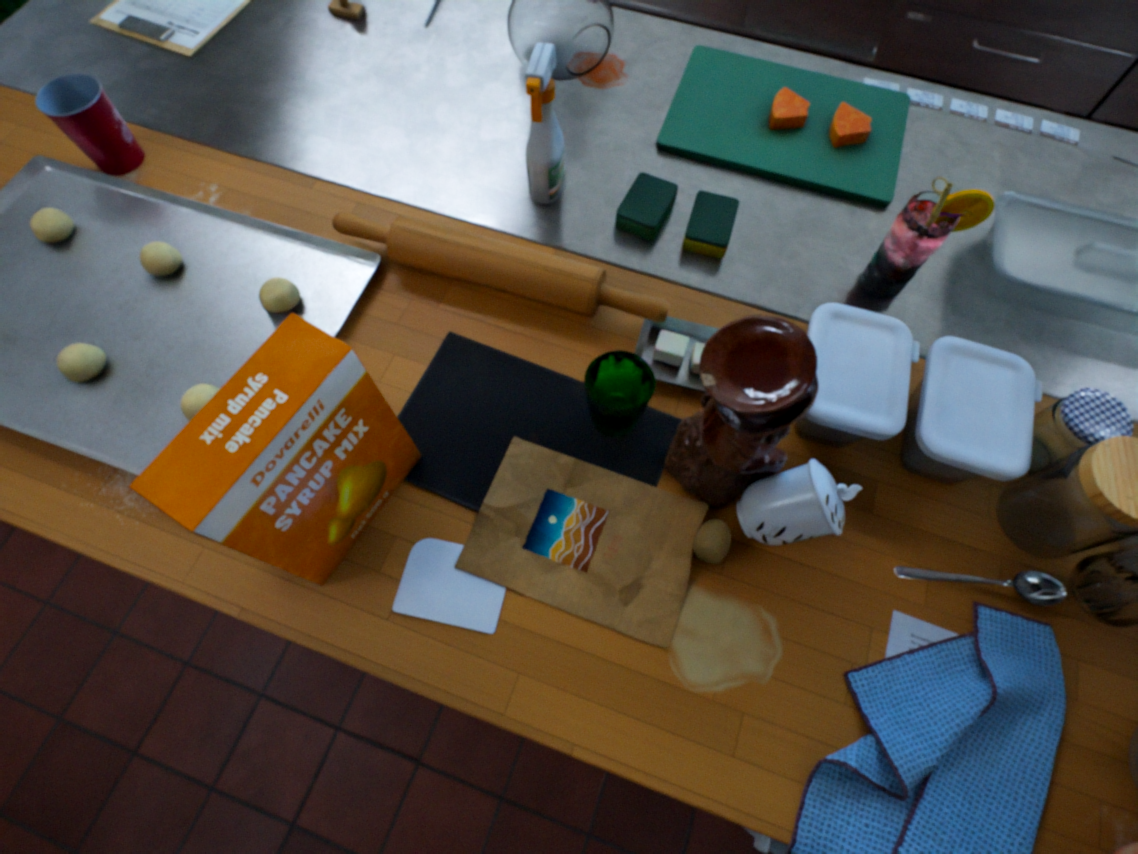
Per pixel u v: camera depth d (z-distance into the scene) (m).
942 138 1.038
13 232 0.933
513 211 0.961
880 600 0.720
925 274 0.918
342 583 0.722
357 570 0.729
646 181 0.947
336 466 0.614
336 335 0.846
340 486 0.641
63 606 1.522
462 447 0.792
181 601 1.530
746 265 0.921
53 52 1.107
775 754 0.652
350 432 0.605
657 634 0.700
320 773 1.378
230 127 1.032
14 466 0.778
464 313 0.881
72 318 0.870
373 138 1.024
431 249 0.853
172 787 1.364
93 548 0.736
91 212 0.951
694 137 1.011
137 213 0.951
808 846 0.615
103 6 1.162
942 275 0.918
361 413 0.606
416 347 0.857
